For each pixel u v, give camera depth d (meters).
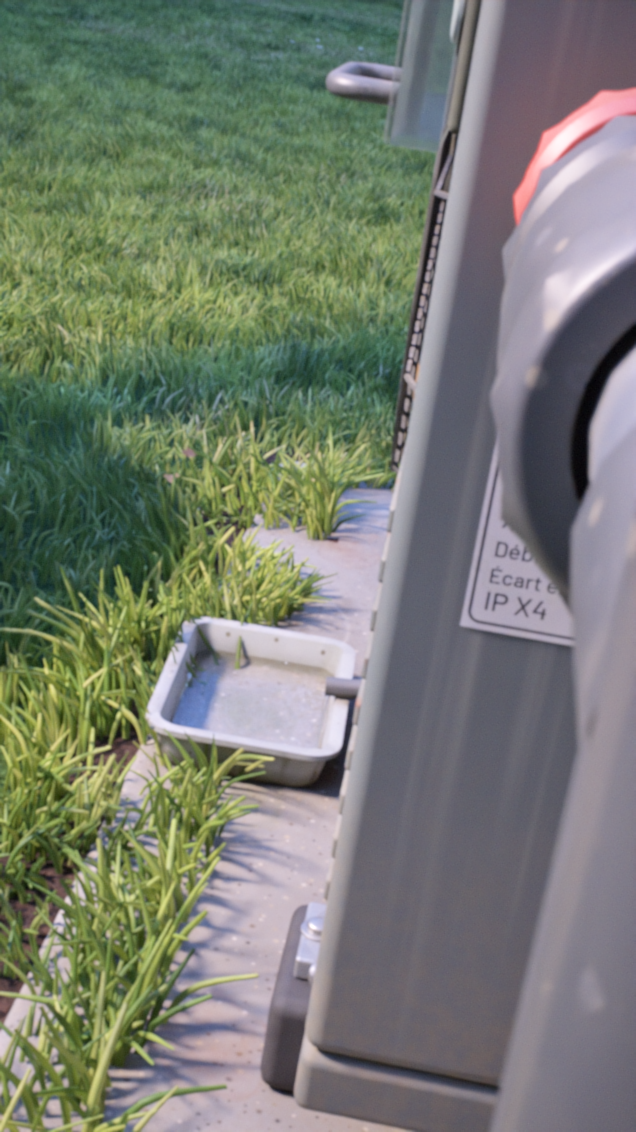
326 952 0.623
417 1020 0.627
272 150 3.755
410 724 0.581
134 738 1.067
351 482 1.518
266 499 1.455
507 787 0.584
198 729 1.010
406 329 2.226
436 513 0.550
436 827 0.595
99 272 2.336
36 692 1.033
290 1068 0.748
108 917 0.827
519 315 0.306
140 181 3.100
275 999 0.743
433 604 0.563
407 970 0.619
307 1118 0.744
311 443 1.689
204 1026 0.795
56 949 0.837
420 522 0.552
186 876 0.916
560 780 0.580
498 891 0.601
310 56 6.389
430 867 0.601
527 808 0.586
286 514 1.497
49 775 0.962
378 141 4.178
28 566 1.335
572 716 0.571
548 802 0.584
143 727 1.049
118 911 0.806
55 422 1.697
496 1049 0.626
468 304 0.523
